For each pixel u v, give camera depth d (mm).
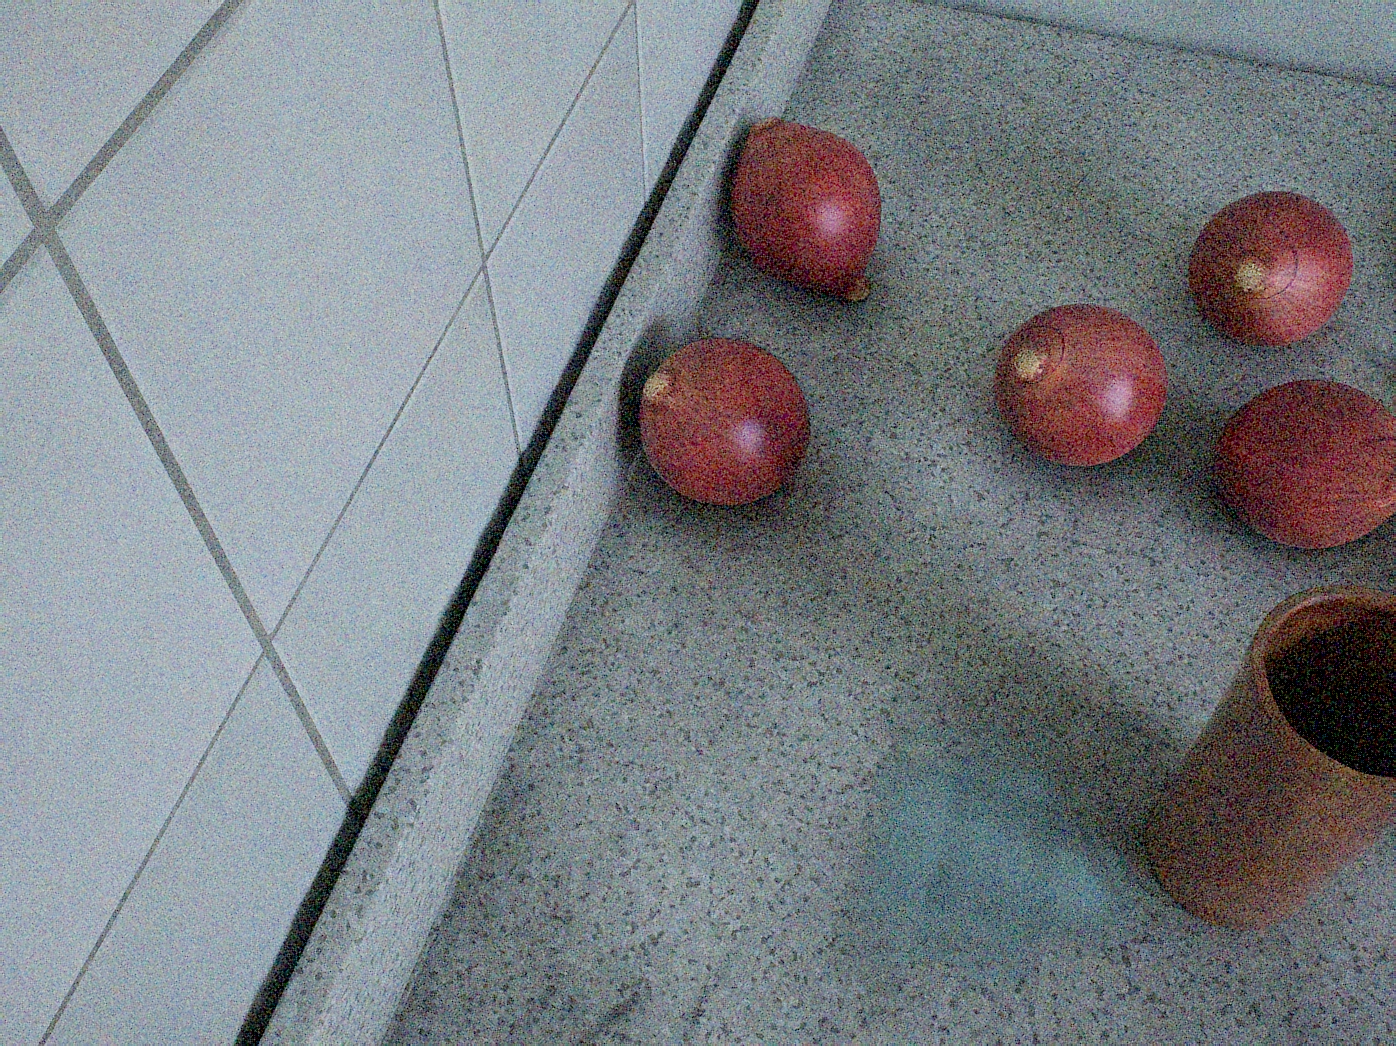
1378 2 755
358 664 439
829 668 564
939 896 509
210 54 284
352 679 437
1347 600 426
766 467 565
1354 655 444
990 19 808
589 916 506
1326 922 502
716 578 589
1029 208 717
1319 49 787
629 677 563
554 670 565
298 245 338
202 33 282
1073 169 733
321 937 432
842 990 490
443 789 476
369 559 427
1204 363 655
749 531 603
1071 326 572
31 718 281
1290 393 560
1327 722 473
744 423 553
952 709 553
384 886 443
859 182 639
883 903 507
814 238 636
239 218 309
